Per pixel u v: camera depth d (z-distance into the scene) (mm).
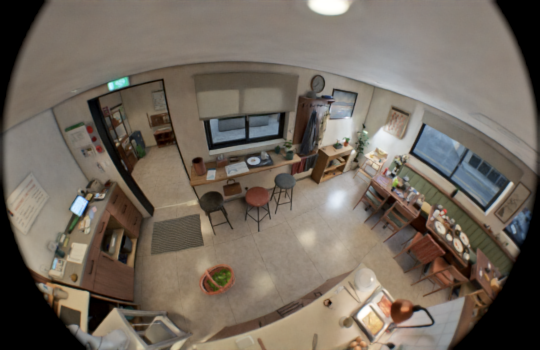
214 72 1216
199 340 474
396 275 999
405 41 149
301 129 2105
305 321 442
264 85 1458
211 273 1152
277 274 1304
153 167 2801
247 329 488
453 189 1088
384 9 93
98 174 984
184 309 744
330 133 2511
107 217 828
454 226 778
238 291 1081
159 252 1259
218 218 1965
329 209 2215
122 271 670
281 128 2124
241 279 1217
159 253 1246
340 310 471
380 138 2585
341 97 2137
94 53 132
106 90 726
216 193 1633
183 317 657
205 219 1912
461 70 96
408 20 87
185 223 1773
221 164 1647
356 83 2132
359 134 3085
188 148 1508
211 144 1796
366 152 3008
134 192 1405
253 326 531
